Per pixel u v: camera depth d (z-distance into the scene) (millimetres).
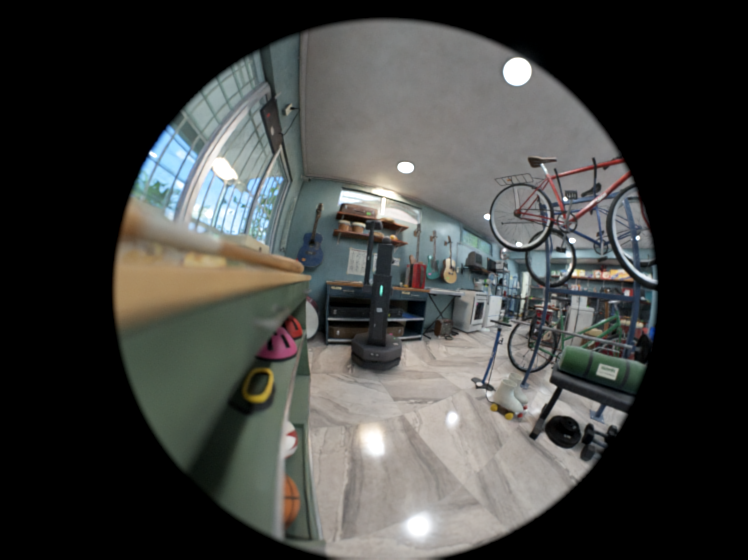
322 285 2140
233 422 138
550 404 359
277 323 179
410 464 375
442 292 2419
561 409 351
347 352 1642
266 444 136
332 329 1780
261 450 115
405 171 1772
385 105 670
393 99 593
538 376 871
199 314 52
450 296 3137
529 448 244
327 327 1709
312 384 944
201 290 53
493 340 2203
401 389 1053
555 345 778
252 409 198
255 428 160
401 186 2242
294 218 1854
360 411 763
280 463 109
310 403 733
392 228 2424
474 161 1227
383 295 1341
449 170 1571
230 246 121
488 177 1424
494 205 1021
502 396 643
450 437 524
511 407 549
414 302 2512
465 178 1642
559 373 371
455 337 2447
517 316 3628
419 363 1523
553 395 368
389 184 2215
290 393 342
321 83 347
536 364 1032
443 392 991
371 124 932
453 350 1878
